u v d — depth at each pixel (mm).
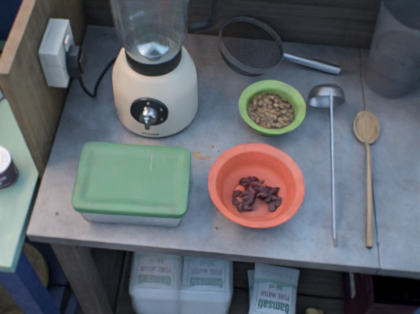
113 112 1101
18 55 844
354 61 1197
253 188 988
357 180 1028
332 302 1622
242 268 1673
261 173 1011
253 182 983
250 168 1012
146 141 1064
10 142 1113
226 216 911
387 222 981
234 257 950
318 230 968
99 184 930
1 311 1578
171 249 946
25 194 1048
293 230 967
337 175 1033
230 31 1212
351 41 1204
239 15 1171
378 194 1012
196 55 1194
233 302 1613
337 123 1101
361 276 1473
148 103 975
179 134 1075
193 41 1217
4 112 1155
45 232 951
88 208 901
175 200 917
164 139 1068
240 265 1678
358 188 1018
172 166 954
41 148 995
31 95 918
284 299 1541
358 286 1480
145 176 941
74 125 1080
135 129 1049
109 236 950
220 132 1081
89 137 1065
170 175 944
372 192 1016
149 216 910
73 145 1054
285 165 979
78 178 932
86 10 1199
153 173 945
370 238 948
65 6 1063
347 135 1085
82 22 1198
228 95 1134
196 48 1205
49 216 968
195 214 979
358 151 1065
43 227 956
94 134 1069
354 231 969
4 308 1591
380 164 1049
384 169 1043
